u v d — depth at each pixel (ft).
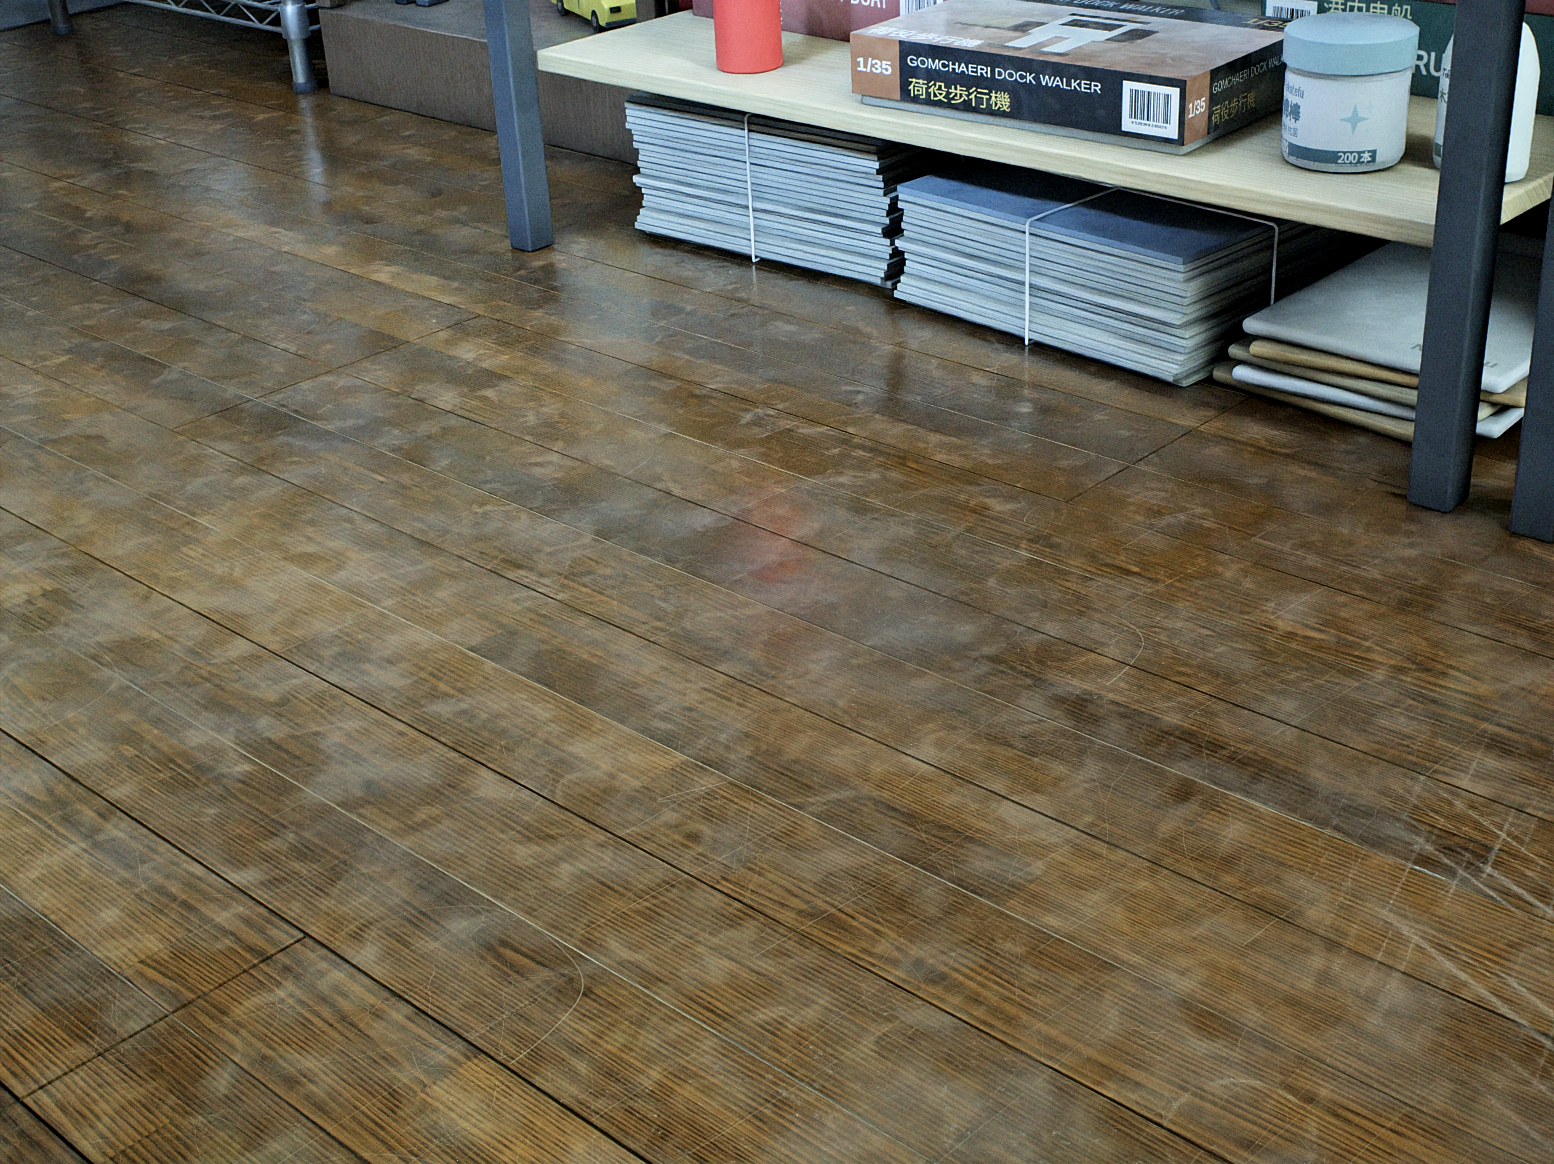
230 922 3.309
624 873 3.373
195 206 6.825
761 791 3.566
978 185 5.493
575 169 6.982
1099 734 3.673
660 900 3.302
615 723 3.790
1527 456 4.186
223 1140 2.862
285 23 7.984
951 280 5.522
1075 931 3.178
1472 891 3.216
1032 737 3.675
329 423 5.122
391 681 3.969
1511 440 4.680
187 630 4.195
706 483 4.696
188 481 4.853
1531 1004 2.974
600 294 5.860
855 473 4.703
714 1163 2.774
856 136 5.624
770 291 5.810
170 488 4.822
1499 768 3.513
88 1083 2.982
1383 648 3.889
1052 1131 2.795
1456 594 4.059
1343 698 3.738
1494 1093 2.816
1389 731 3.633
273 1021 3.084
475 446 4.949
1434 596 4.056
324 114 7.802
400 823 3.535
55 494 4.825
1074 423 4.889
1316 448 4.696
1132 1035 2.959
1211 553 4.266
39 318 5.922
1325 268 5.329
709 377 5.263
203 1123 2.895
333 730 3.819
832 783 3.577
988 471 4.676
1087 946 3.144
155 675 4.037
